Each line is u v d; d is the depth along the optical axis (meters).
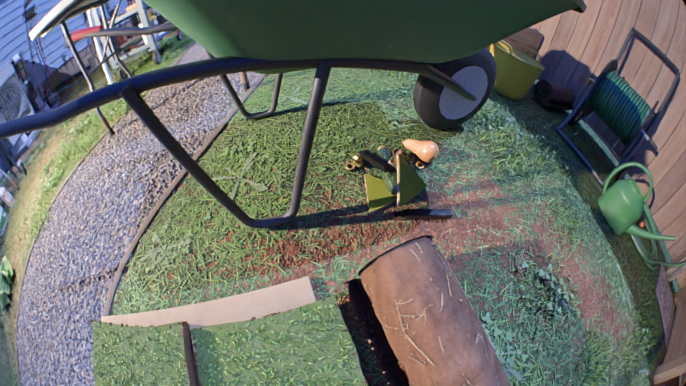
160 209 0.539
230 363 0.309
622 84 0.451
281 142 0.708
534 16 0.224
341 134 0.737
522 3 0.202
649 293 0.301
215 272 0.453
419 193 0.603
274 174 0.627
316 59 0.290
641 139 0.433
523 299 0.418
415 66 0.364
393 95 0.911
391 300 0.300
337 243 0.512
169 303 0.396
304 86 0.931
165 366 0.259
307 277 0.447
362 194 0.594
